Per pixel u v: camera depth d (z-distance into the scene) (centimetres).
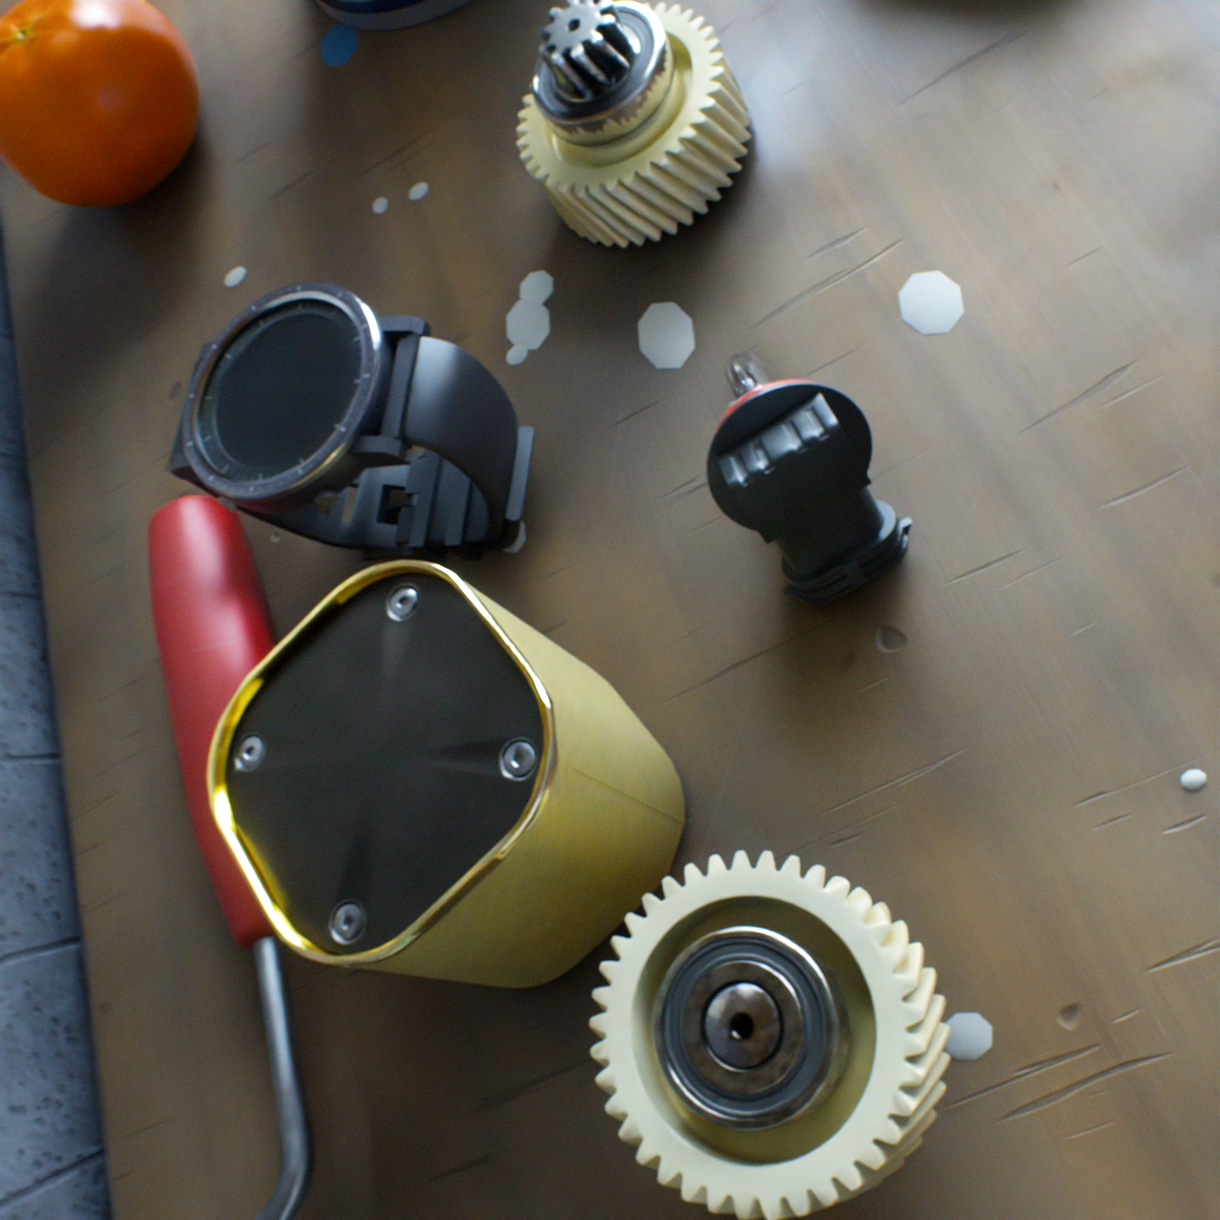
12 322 39.1
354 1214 24.1
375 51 35.5
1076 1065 19.6
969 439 23.9
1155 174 24.0
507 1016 24.1
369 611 21.2
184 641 27.4
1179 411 22.3
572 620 26.4
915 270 25.6
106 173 35.1
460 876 18.8
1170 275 23.2
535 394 28.8
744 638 24.5
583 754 19.7
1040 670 21.9
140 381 35.2
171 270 36.2
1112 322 23.4
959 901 21.2
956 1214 19.7
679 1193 21.6
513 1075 23.6
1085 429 23.0
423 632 20.6
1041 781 21.3
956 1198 19.8
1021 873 20.9
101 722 31.4
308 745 20.8
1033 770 21.4
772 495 21.8
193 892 28.4
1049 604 22.2
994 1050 20.2
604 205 27.6
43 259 39.2
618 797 20.7
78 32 33.5
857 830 22.3
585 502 27.2
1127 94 24.8
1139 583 21.6
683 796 23.6
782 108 28.5
